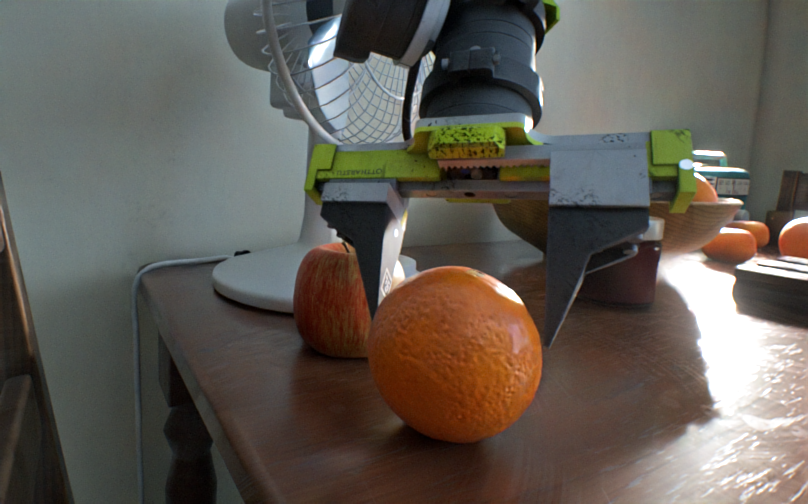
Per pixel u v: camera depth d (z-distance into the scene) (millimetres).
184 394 492
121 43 520
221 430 223
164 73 545
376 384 210
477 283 196
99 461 567
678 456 202
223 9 565
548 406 243
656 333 359
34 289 513
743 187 888
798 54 1122
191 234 582
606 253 216
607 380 276
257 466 190
